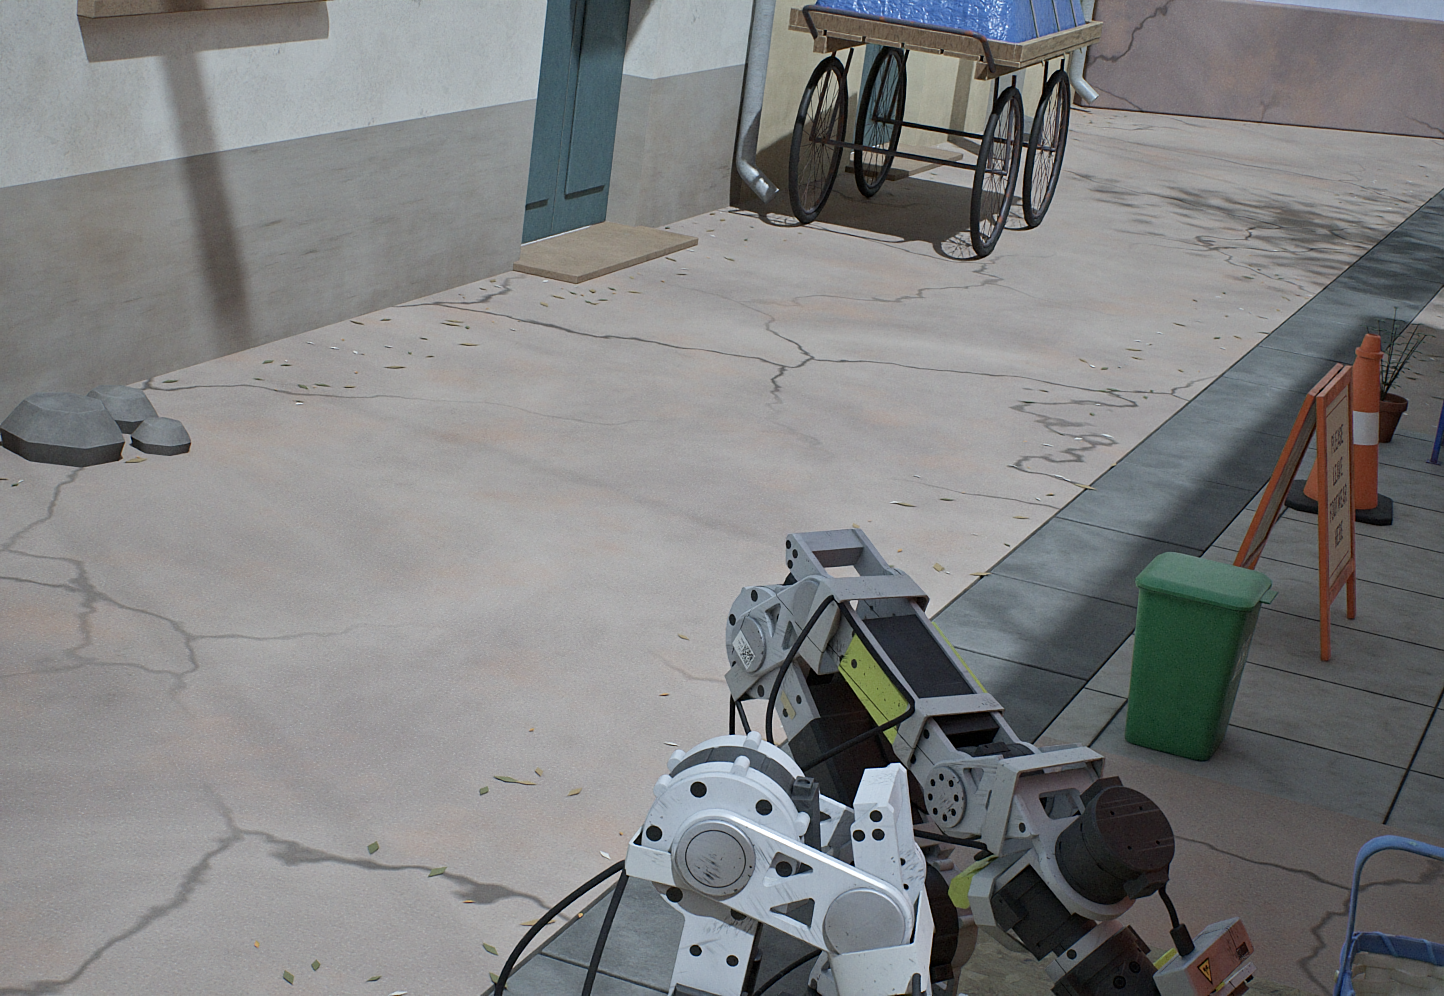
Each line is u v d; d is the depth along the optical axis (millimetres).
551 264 9105
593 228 9859
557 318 8430
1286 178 13989
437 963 4000
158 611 5335
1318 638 6170
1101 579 6414
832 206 11227
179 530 5856
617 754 4909
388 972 3951
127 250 6838
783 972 1964
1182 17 15946
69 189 6539
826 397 7861
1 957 3841
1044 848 1657
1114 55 15887
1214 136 15375
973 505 6907
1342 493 6180
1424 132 16715
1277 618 6282
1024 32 10230
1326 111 16451
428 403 7198
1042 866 1656
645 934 4193
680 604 5807
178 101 6904
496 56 8582
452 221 8552
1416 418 8639
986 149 10111
